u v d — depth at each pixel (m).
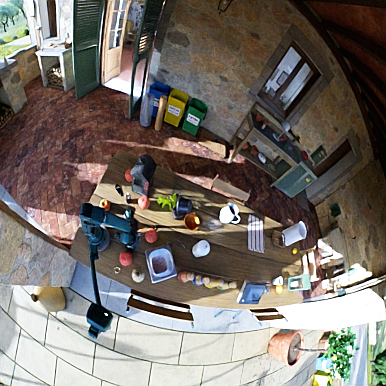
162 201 0.941
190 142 2.597
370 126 1.446
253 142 2.994
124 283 0.688
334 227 3.116
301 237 1.232
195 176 2.285
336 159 3.017
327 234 3.307
